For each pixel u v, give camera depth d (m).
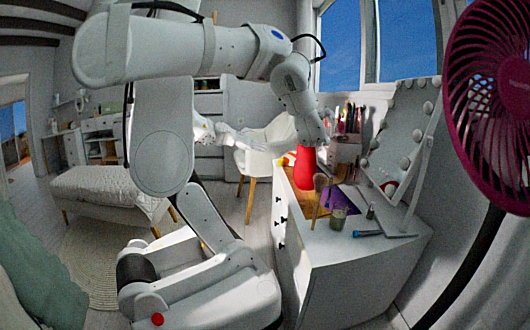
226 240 0.542
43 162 1.463
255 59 0.277
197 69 0.229
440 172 0.473
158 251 0.504
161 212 1.010
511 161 0.080
